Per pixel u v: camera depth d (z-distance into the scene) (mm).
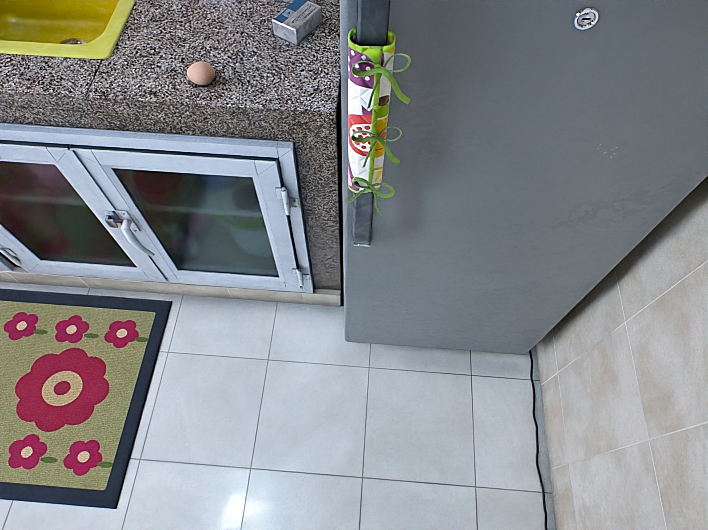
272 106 942
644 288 1033
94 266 1556
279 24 1006
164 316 1675
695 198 891
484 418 1530
